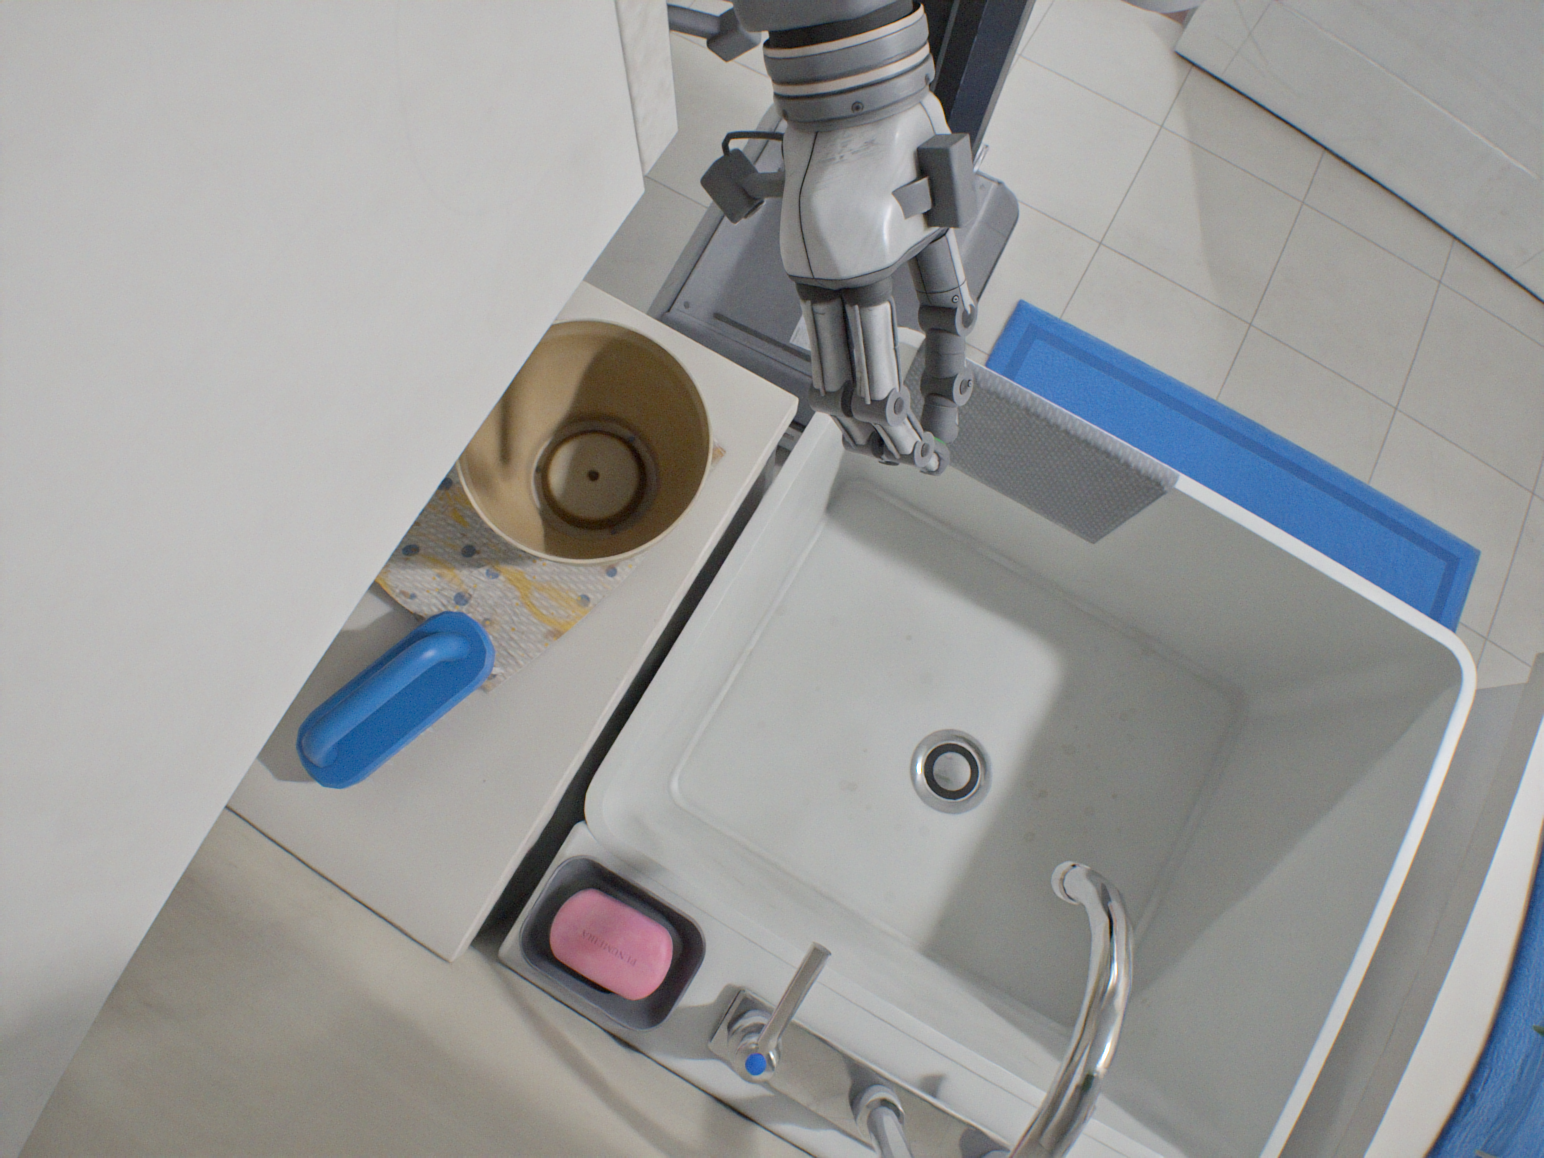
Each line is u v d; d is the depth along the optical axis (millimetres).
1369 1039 661
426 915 612
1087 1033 402
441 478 233
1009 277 1748
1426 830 734
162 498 144
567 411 665
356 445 189
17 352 105
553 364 628
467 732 641
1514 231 1657
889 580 1052
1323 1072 687
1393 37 1527
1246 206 1787
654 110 236
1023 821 988
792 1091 628
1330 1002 652
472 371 218
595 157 217
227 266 131
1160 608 950
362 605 663
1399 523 1622
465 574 664
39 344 108
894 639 1036
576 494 657
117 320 117
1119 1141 628
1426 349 1714
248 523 169
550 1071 537
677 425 642
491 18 155
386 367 184
